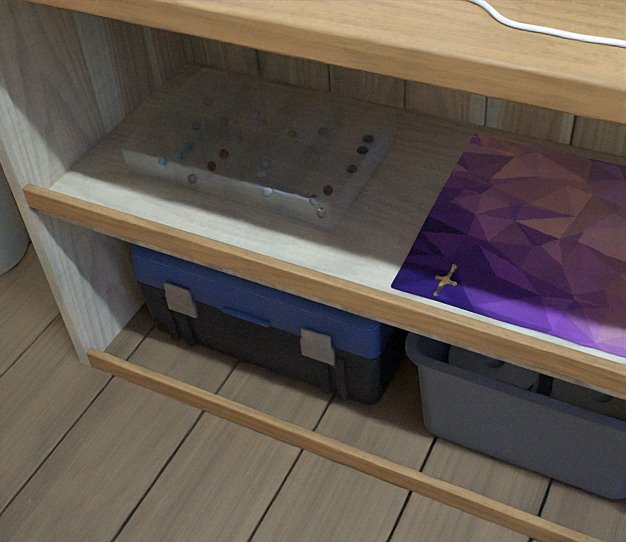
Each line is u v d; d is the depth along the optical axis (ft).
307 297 2.885
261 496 3.375
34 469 3.527
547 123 3.301
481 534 3.200
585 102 1.831
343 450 3.384
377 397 3.611
